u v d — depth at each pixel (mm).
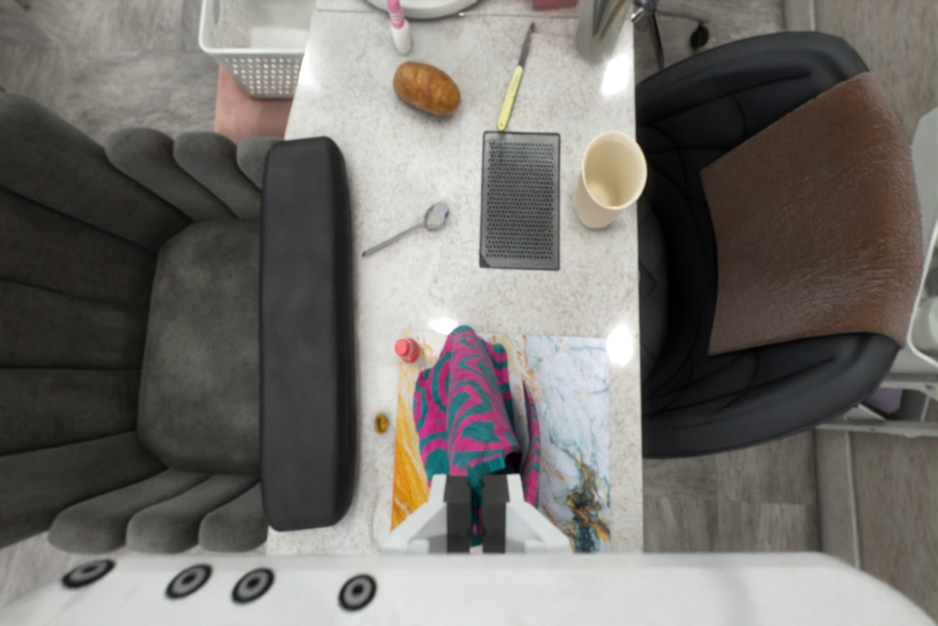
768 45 534
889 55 1026
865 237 468
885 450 1011
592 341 509
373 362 513
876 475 1032
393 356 513
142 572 82
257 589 78
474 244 530
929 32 932
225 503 697
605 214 462
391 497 492
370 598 77
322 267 473
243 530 613
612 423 498
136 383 820
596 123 548
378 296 523
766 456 1218
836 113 486
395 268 528
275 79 784
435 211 533
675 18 1406
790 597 79
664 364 784
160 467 795
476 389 268
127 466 745
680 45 1393
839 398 447
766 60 533
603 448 492
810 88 508
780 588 81
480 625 73
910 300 439
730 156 633
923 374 583
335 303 472
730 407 533
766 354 550
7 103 561
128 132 662
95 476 688
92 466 697
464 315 518
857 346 449
